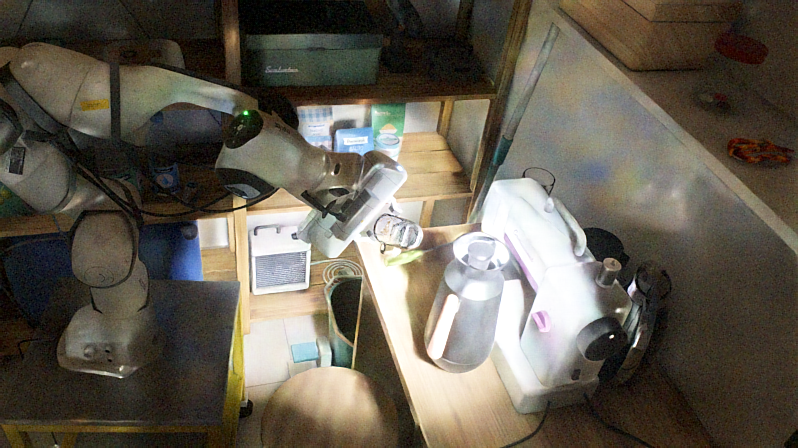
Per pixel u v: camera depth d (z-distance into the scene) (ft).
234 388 5.941
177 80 3.341
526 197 4.177
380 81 6.079
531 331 3.927
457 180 7.062
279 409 4.966
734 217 3.767
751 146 2.913
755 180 2.812
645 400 4.222
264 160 3.113
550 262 3.741
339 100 5.735
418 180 6.974
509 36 5.850
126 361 4.605
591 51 3.735
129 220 4.006
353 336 7.423
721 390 3.981
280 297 7.512
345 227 3.362
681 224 4.190
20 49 3.087
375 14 6.666
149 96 3.254
